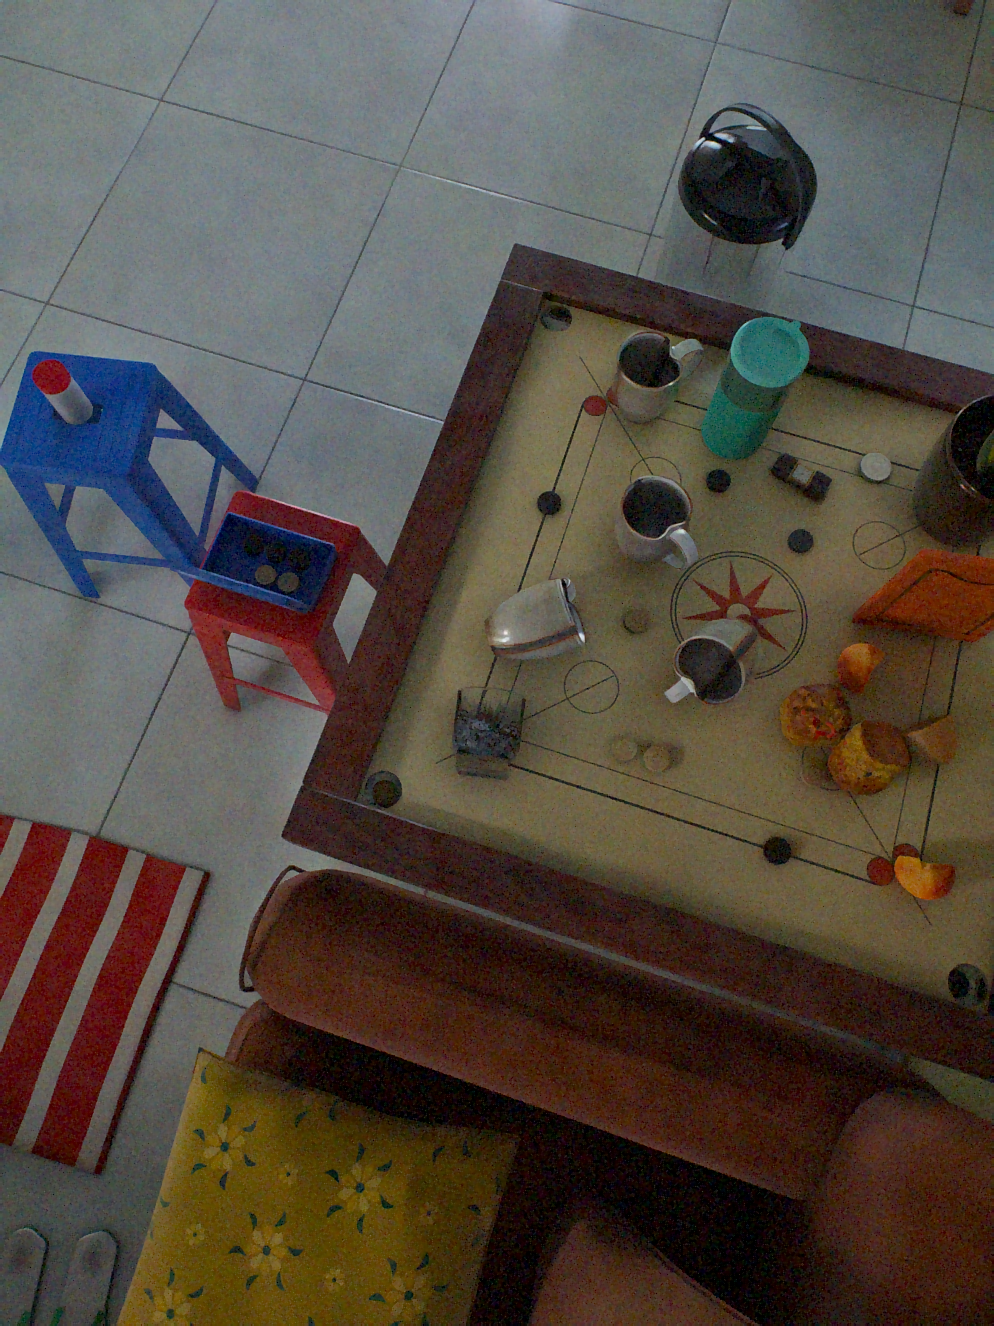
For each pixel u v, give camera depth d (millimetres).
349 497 1927
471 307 2069
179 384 2003
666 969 1039
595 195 2164
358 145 2200
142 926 1665
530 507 1218
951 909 1072
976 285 2100
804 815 1102
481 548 1200
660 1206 1172
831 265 2112
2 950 1653
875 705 1143
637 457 1241
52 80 2247
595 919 1047
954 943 1061
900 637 1170
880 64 2290
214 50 2281
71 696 1795
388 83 2256
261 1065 1216
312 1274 1000
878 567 1198
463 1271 1039
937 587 1043
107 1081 1590
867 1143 976
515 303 1290
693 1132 1048
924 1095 1026
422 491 1203
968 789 1113
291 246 2112
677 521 1163
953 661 1161
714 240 1636
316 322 2053
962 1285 827
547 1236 1158
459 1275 1034
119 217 2131
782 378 1068
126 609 1849
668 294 1297
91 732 1775
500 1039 1065
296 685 1807
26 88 2239
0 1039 1610
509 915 1050
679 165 2192
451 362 2026
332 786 1088
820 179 2184
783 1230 1092
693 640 1120
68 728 1777
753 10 2338
